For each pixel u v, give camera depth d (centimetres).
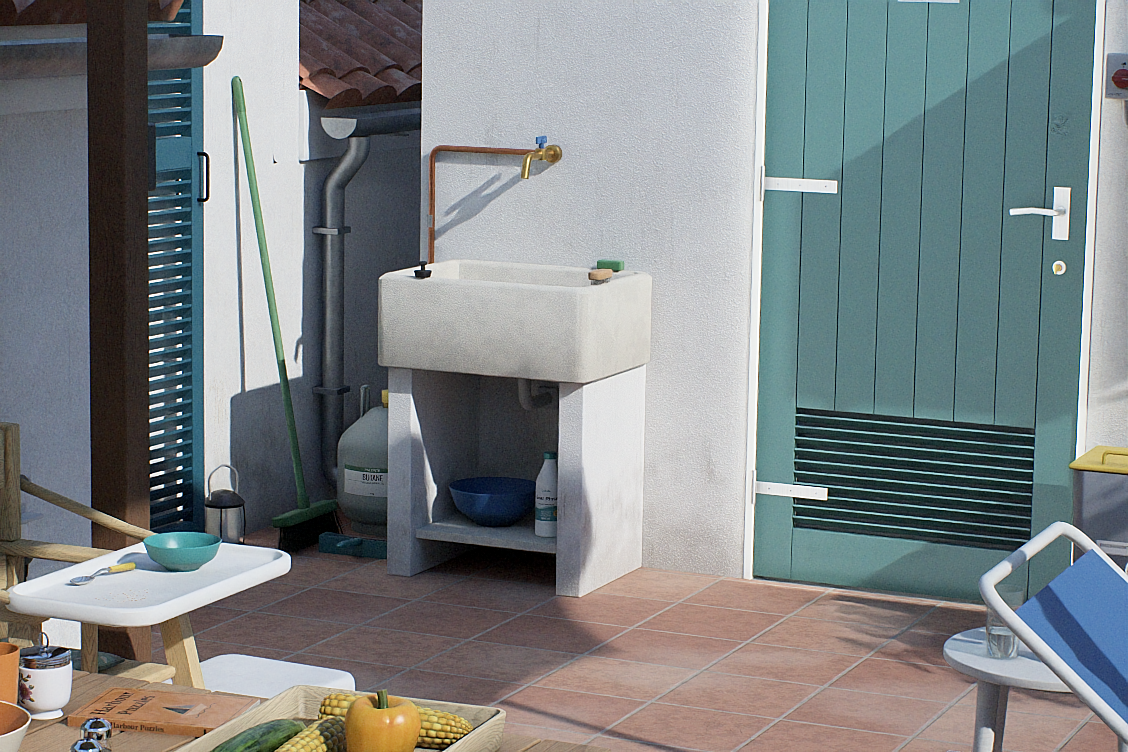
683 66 718.9
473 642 659.4
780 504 724.1
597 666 639.3
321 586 714.1
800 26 704.3
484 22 741.0
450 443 741.8
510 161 743.3
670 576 732.3
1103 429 685.2
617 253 733.8
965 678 634.0
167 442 733.9
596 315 696.4
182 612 384.2
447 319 706.8
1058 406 689.5
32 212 465.2
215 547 405.1
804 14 703.5
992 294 692.7
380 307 714.9
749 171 715.2
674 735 584.2
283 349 786.2
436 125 751.1
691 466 733.1
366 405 834.6
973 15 685.2
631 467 730.6
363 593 707.2
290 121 779.6
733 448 727.4
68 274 476.3
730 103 714.8
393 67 827.3
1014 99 683.7
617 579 727.8
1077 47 675.4
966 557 704.8
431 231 753.9
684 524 736.2
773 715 600.7
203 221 720.8
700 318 726.3
